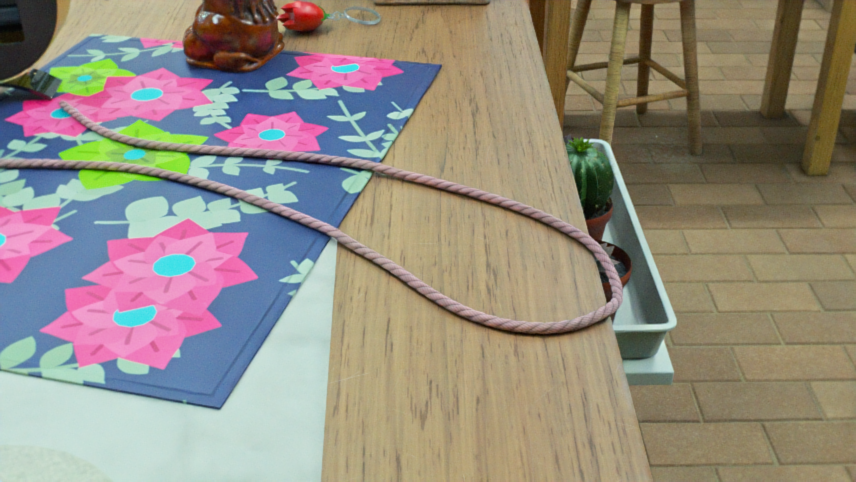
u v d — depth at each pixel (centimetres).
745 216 230.5
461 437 37.9
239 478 36.0
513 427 38.3
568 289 46.1
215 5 65.9
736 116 276.2
